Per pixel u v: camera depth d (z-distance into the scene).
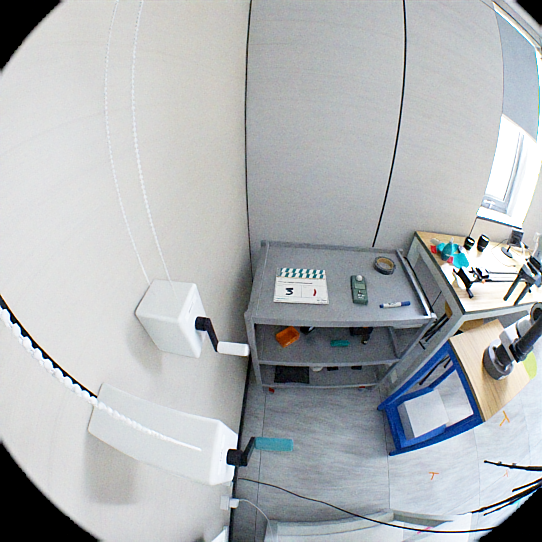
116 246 0.242
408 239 1.214
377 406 1.170
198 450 0.145
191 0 0.192
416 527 0.337
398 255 1.064
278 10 0.530
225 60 0.493
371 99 0.786
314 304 0.827
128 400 0.174
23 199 0.083
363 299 0.819
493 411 0.379
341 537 0.353
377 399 1.211
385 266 1.019
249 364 1.363
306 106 0.833
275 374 1.174
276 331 1.092
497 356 0.502
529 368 0.791
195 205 0.508
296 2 0.497
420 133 0.849
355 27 0.565
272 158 0.987
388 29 0.541
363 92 0.770
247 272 1.282
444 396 1.139
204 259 0.598
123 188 0.242
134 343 0.275
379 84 0.735
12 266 0.075
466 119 0.745
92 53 0.091
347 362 0.931
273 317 0.742
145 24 0.139
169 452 0.139
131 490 0.131
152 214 0.328
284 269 0.958
